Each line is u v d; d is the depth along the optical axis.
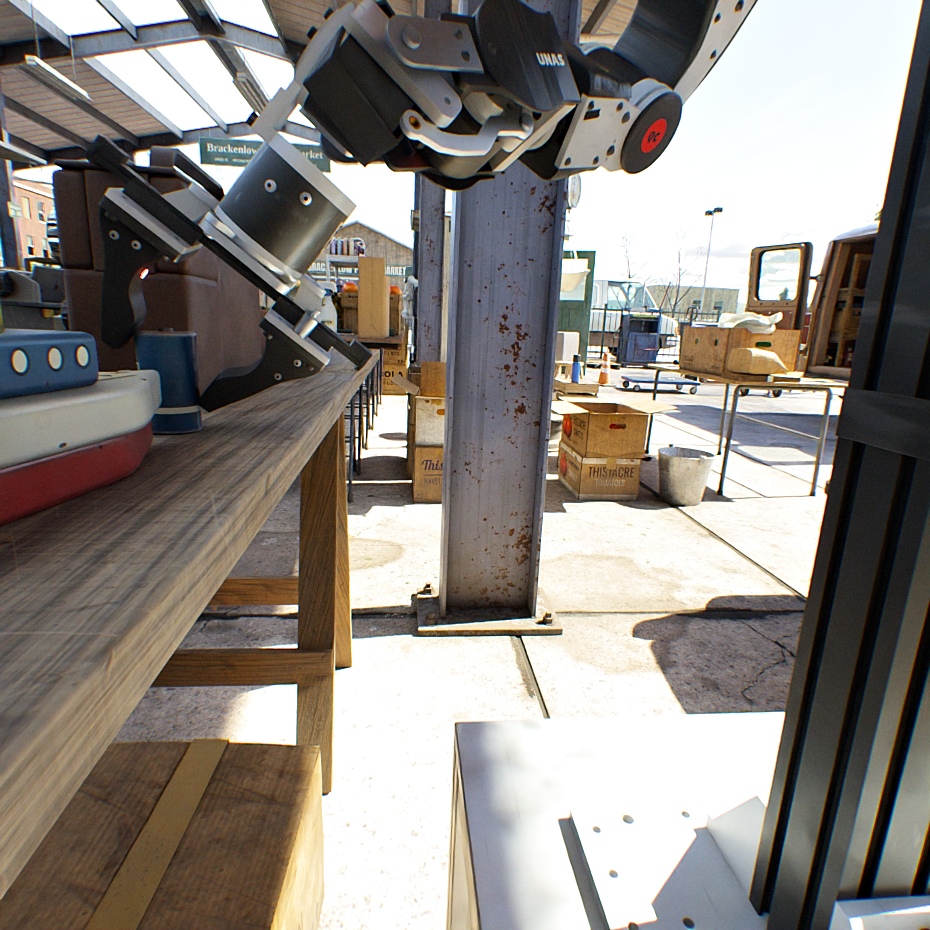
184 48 11.000
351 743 1.186
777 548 2.364
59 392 0.225
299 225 0.313
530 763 0.498
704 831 0.425
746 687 1.430
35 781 0.104
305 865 0.731
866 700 0.284
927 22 0.257
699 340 3.382
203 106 13.271
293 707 1.287
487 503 1.656
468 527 1.668
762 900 0.363
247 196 0.306
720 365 3.150
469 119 0.350
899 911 0.298
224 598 1.322
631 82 0.411
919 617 0.265
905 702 0.285
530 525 1.684
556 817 0.444
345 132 0.308
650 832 0.423
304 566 1.050
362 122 0.298
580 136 0.383
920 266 0.258
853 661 0.293
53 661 0.124
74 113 12.913
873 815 0.290
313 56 0.286
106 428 0.234
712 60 0.422
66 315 0.434
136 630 0.142
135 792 0.721
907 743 0.283
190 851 0.646
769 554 2.296
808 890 0.324
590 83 0.358
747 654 1.576
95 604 0.148
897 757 0.291
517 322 1.545
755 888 0.369
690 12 0.394
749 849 0.376
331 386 0.621
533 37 0.334
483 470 1.632
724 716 0.569
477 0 1.363
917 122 0.261
